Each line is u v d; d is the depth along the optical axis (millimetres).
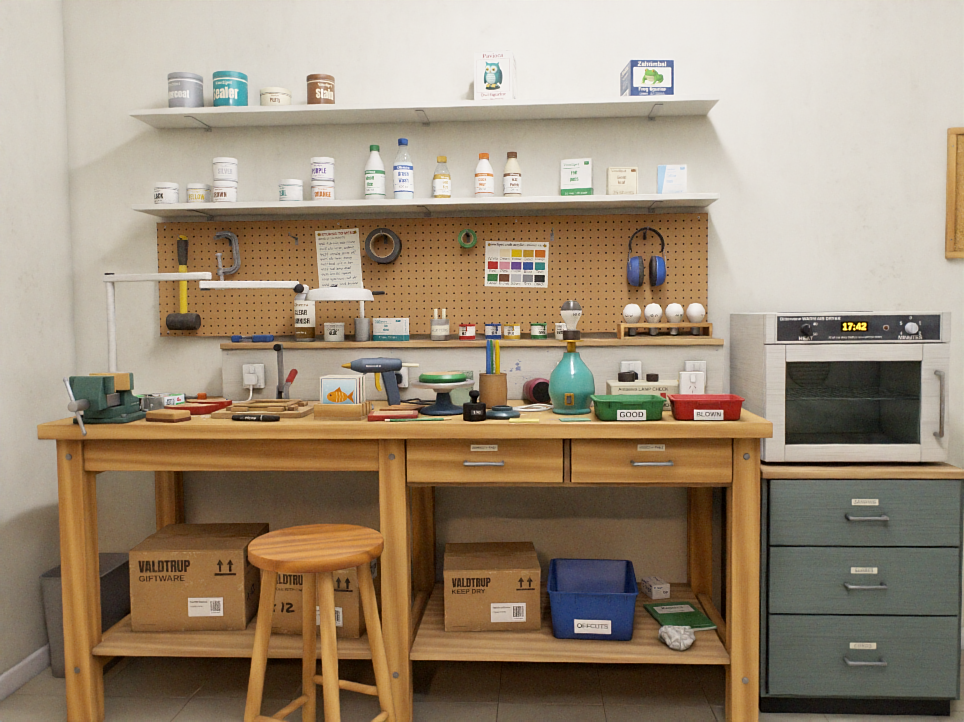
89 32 2805
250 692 1849
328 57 2762
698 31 2686
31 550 2612
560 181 2739
